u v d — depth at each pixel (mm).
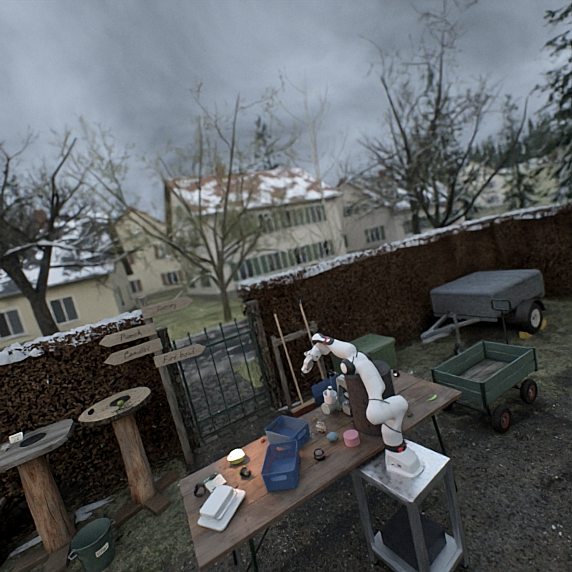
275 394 4158
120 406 2795
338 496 2528
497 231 6593
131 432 2884
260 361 4071
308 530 2289
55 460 3263
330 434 2043
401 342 5476
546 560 1758
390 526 1911
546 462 2390
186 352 3343
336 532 2222
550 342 4238
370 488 2533
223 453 3471
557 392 3173
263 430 3741
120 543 2571
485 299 4409
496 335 4860
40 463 2562
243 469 1913
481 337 4916
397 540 1816
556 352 3945
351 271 4848
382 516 2262
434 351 4810
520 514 2046
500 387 2833
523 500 2135
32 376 3076
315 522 2341
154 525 2677
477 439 2791
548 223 5646
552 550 1800
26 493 2529
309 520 2371
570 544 1809
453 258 5992
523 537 1904
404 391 2456
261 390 4869
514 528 1968
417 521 1544
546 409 2965
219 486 1773
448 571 1697
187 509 1758
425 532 1825
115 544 2572
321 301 4593
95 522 2529
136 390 3122
